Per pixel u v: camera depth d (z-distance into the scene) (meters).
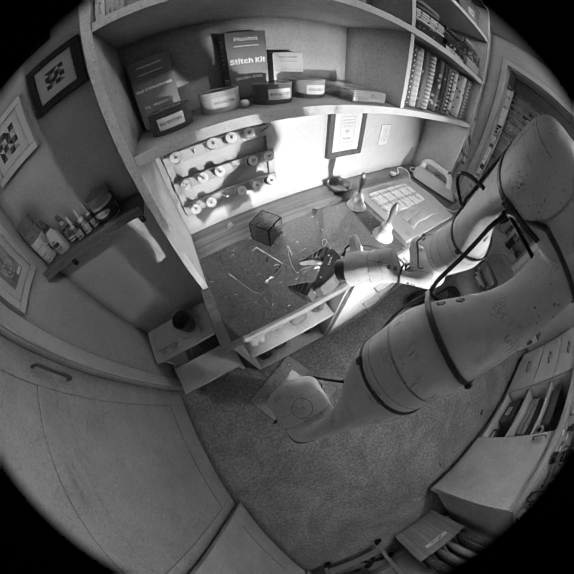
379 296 1.044
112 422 0.474
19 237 0.269
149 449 0.562
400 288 1.537
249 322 0.559
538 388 0.490
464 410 0.939
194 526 0.363
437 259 0.244
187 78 0.326
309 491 0.812
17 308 0.222
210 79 0.358
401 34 0.205
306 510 0.725
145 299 0.875
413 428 0.965
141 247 0.666
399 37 0.218
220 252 0.693
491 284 0.755
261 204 0.819
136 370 0.764
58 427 0.222
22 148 0.137
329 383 1.206
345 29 0.307
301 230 0.730
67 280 0.522
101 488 0.203
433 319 0.124
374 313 1.442
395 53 0.272
